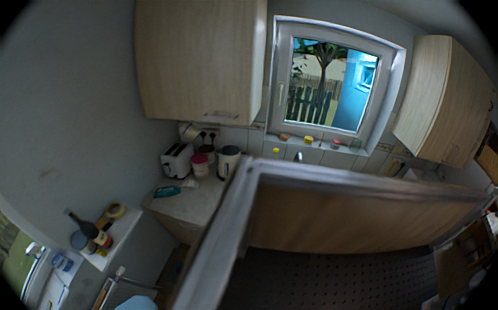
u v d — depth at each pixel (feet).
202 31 1.417
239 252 1.982
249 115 2.040
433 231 1.209
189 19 1.314
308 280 1.620
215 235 0.608
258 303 1.359
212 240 0.586
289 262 1.915
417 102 1.601
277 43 2.466
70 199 1.236
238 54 1.559
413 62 1.431
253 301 1.389
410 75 1.631
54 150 1.006
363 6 1.180
